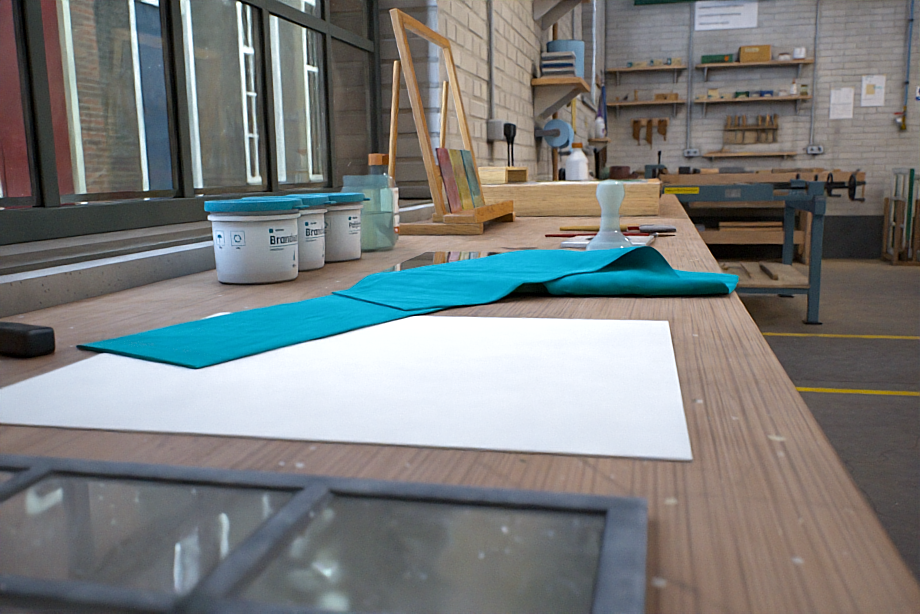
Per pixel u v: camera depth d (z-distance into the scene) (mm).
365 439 356
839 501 284
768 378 449
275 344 546
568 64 3645
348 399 419
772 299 6035
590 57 7394
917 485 2531
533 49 3755
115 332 614
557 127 3813
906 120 8164
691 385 437
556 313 660
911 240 8333
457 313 668
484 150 2720
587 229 1473
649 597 224
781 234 8081
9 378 480
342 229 1049
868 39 8124
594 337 560
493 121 2742
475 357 507
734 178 7984
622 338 555
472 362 494
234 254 853
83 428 381
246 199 924
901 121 8176
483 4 2663
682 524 269
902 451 2829
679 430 360
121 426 381
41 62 977
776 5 8253
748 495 291
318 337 569
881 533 260
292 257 881
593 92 7441
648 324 602
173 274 936
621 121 8773
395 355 516
